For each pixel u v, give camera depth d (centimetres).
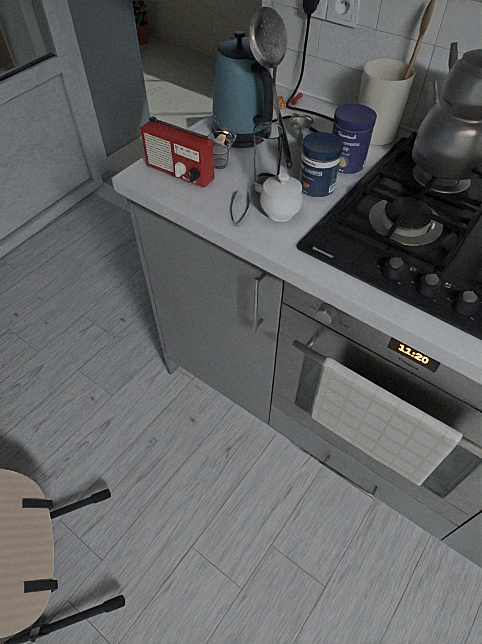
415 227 93.1
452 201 99.0
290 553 141.3
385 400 93.7
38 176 218.1
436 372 88.1
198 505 150.0
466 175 98.4
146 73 336.9
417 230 94.2
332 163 97.1
